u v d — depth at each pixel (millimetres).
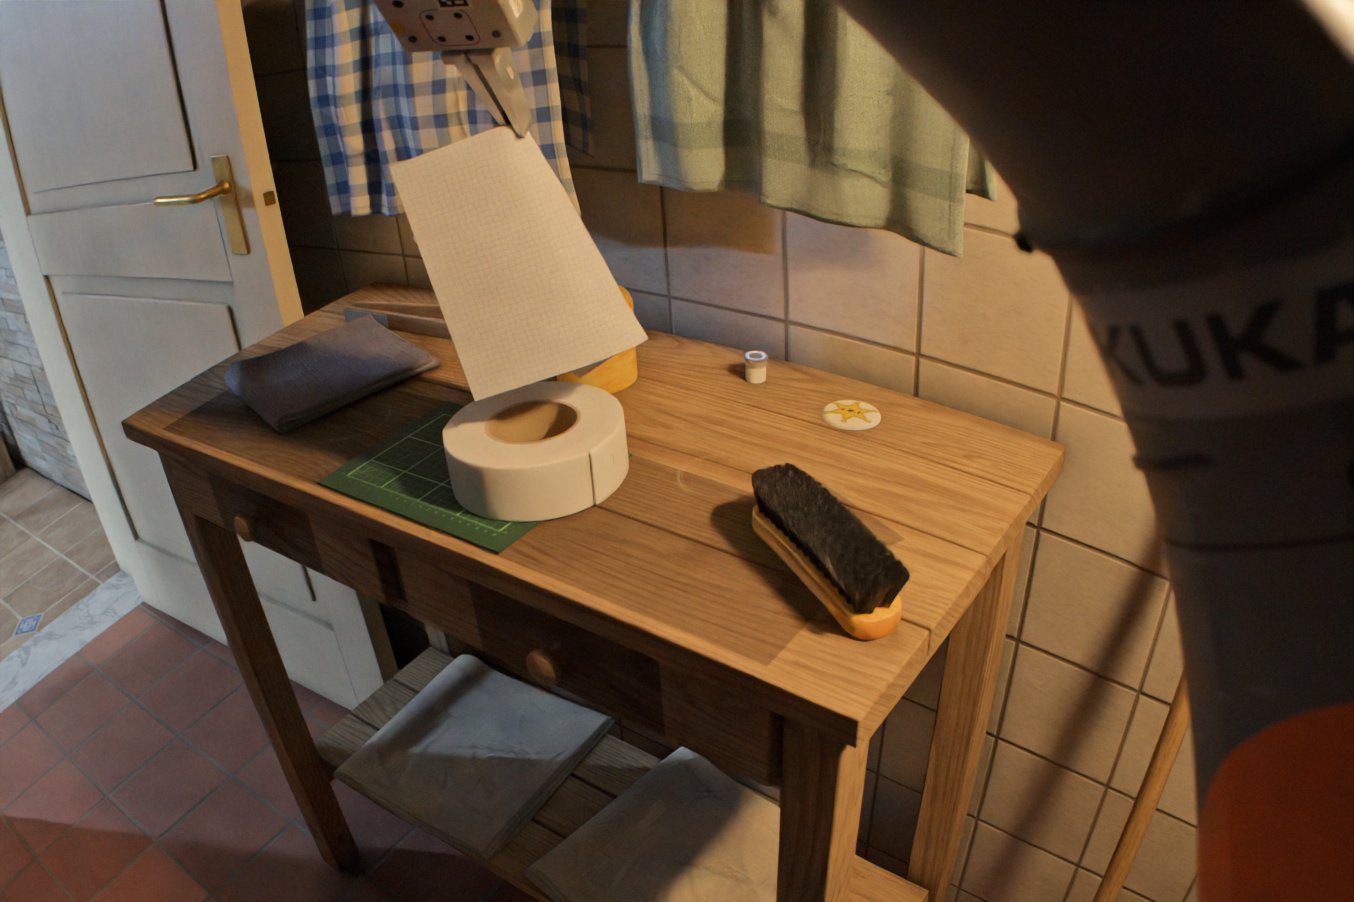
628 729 1681
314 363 1105
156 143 1230
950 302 886
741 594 759
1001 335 875
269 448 1003
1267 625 213
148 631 2253
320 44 996
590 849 1371
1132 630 977
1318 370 173
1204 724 248
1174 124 156
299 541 1030
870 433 918
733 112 801
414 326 1172
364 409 1040
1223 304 180
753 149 816
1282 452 190
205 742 1963
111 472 2013
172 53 1095
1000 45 164
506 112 662
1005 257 819
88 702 2091
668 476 884
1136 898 1189
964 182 702
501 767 1511
